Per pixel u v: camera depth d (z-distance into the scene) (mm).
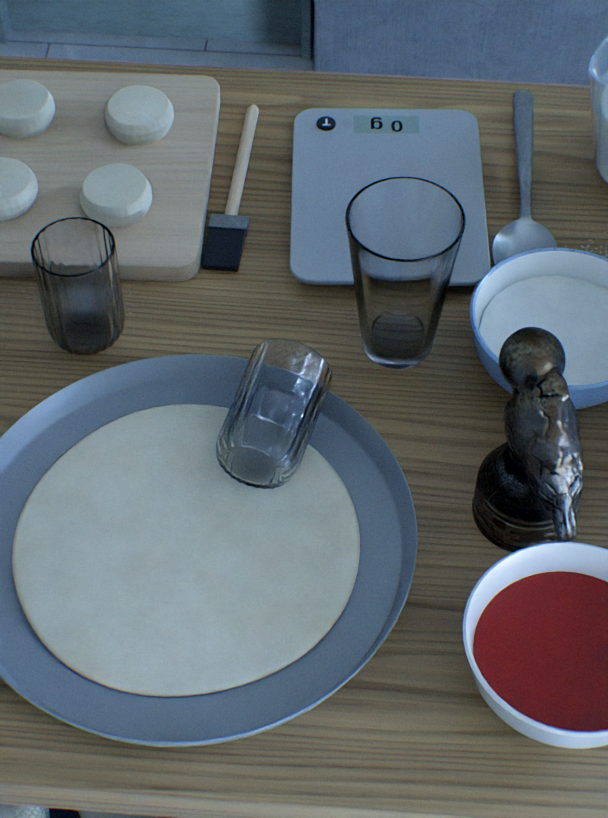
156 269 1283
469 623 1016
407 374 1232
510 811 1002
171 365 1219
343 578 1099
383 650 1076
